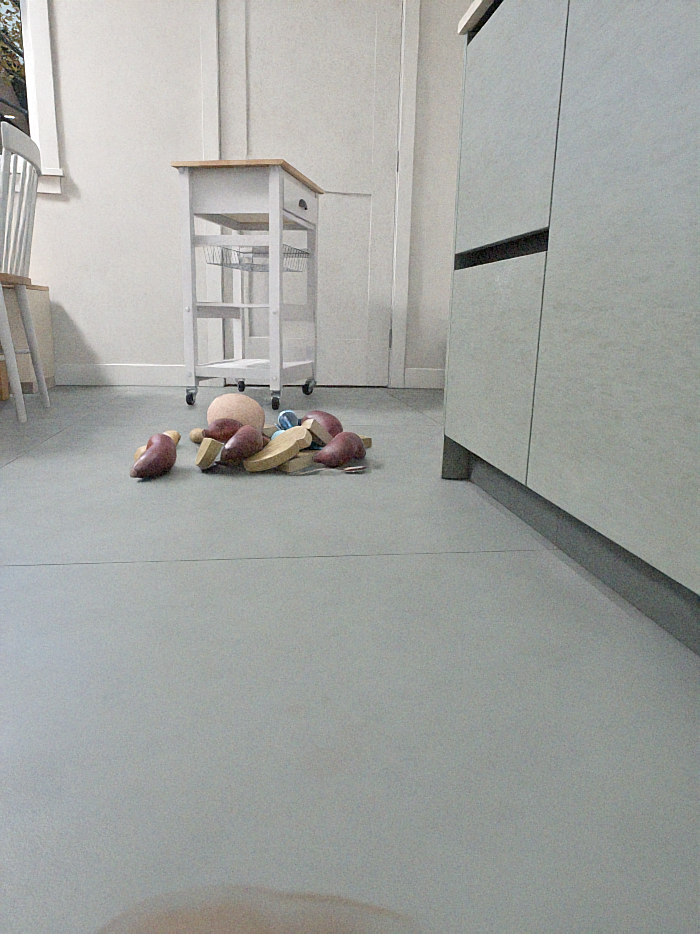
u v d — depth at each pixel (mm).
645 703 623
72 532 1058
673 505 656
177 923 386
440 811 480
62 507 1190
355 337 3251
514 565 965
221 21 2843
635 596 828
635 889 418
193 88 2887
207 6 2807
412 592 861
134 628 744
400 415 2412
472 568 949
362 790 499
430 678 657
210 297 3084
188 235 2397
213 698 613
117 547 996
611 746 558
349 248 3148
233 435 1589
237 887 412
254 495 1301
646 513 702
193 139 2933
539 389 962
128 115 2874
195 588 856
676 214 647
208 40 2837
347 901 404
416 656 699
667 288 662
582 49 827
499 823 470
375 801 488
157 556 964
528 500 1149
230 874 421
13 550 973
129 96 2857
